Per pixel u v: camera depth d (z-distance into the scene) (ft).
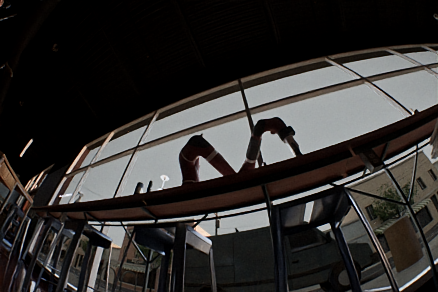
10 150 15.089
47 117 13.496
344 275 8.434
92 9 6.899
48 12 5.168
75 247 2.065
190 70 11.804
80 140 15.037
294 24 9.476
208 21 9.590
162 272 2.467
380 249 0.972
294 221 2.196
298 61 8.871
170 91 12.684
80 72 10.768
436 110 1.863
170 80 12.236
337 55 8.212
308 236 12.385
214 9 9.064
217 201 3.451
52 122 13.991
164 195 3.337
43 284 2.467
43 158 18.050
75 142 15.741
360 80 5.572
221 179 3.030
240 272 12.161
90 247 3.074
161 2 8.518
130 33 9.599
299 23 9.387
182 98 10.470
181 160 4.103
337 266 9.321
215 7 8.974
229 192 2.947
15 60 6.029
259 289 10.473
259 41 10.448
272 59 10.403
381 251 0.951
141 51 10.634
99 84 11.820
